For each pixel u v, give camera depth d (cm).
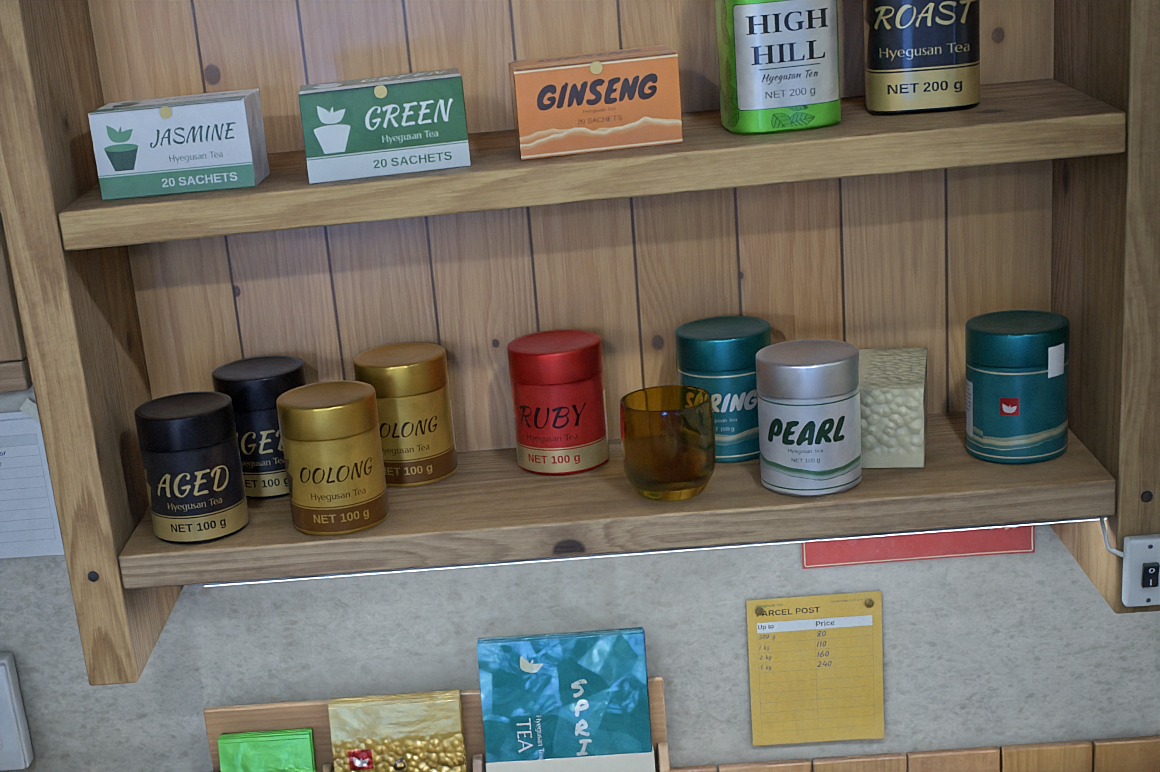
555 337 165.5
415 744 178.3
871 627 178.6
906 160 140.3
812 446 150.5
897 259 164.6
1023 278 164.4
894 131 140.1
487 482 164.7
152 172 148.2
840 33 157.8
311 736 180.7
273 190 145.0
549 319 168.8
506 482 164.2
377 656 183.7
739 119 145.6
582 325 168.7
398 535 154.5
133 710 187.8
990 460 155.1
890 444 155.9
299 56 161.6
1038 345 150.2
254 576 156.6
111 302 161.6
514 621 181.3
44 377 151.0
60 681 187.2
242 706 182.2
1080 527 160.9
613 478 162.1
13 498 179.7
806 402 149.3
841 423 150.2
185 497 155.9
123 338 164.9
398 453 164.6
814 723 182.6
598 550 153.6
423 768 178.6
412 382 162.3
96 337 155.7
